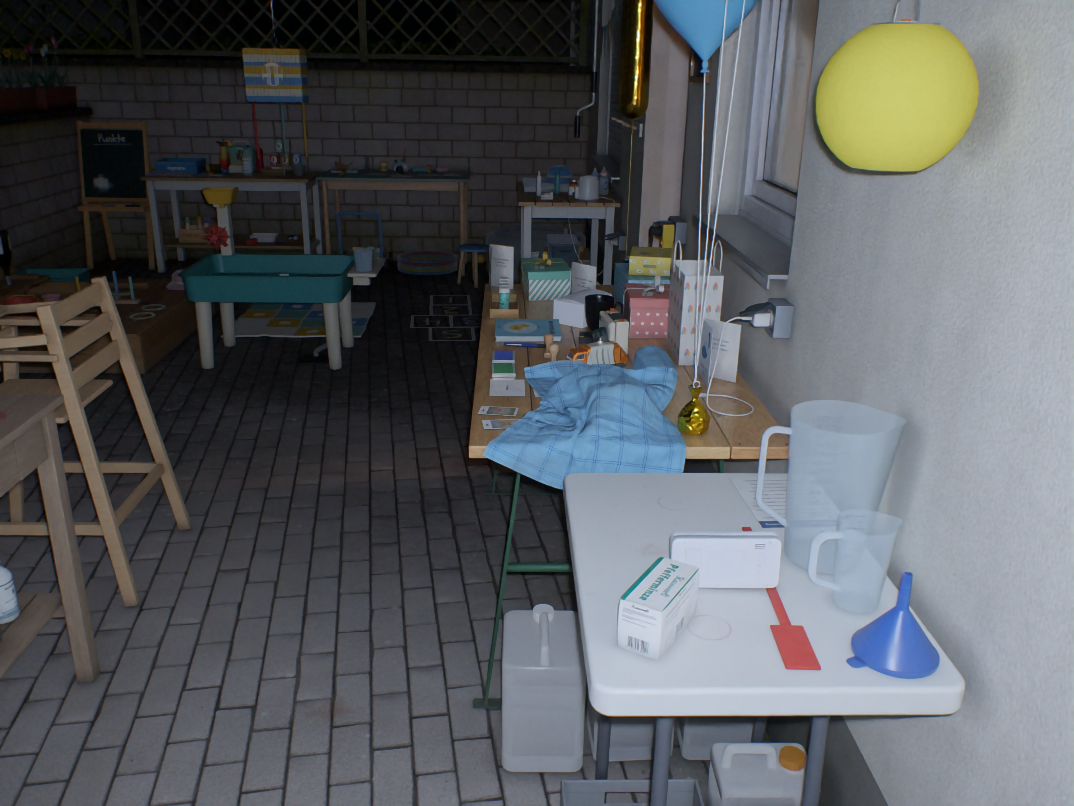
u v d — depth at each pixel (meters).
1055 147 1.060
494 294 3.003
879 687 1.197
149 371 4.680
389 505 3.303
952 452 1.300
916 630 1.231
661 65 4.118
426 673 2.396
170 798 1.977
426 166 6.908
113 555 2.611
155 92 6.910
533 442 1.896
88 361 2.599
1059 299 1.050
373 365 4.832
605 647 1.268
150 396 4.333
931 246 1.367
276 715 2.233
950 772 1.301
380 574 2.863
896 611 1.237
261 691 2.317
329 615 2.640
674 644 1.277
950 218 1.309
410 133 7.062
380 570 2.879
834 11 1.779
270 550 2.991
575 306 2.734
